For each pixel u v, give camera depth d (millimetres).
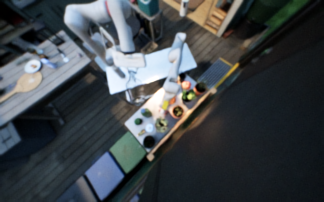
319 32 346
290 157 131
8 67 1322
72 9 482
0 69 1320
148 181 529
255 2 1612
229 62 1937
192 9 2360
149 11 1612
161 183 375
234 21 2095
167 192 294
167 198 271
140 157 1077
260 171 144
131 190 686
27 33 2178
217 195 166
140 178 748
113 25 1777
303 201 100
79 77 1683
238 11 1798
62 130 1822
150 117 965
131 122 966
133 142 1123
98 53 728
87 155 1677
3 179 1684
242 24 1902
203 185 205
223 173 189
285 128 165
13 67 1319
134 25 1740
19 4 1610
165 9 2432
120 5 379
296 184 111
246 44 1939
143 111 719
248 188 139
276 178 125
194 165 288
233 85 684
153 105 995
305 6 1066
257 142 183
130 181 1027
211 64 1956
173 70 576
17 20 1784
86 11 467
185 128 851
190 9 2365
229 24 1962
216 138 306
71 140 1763
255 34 2057
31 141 1501
